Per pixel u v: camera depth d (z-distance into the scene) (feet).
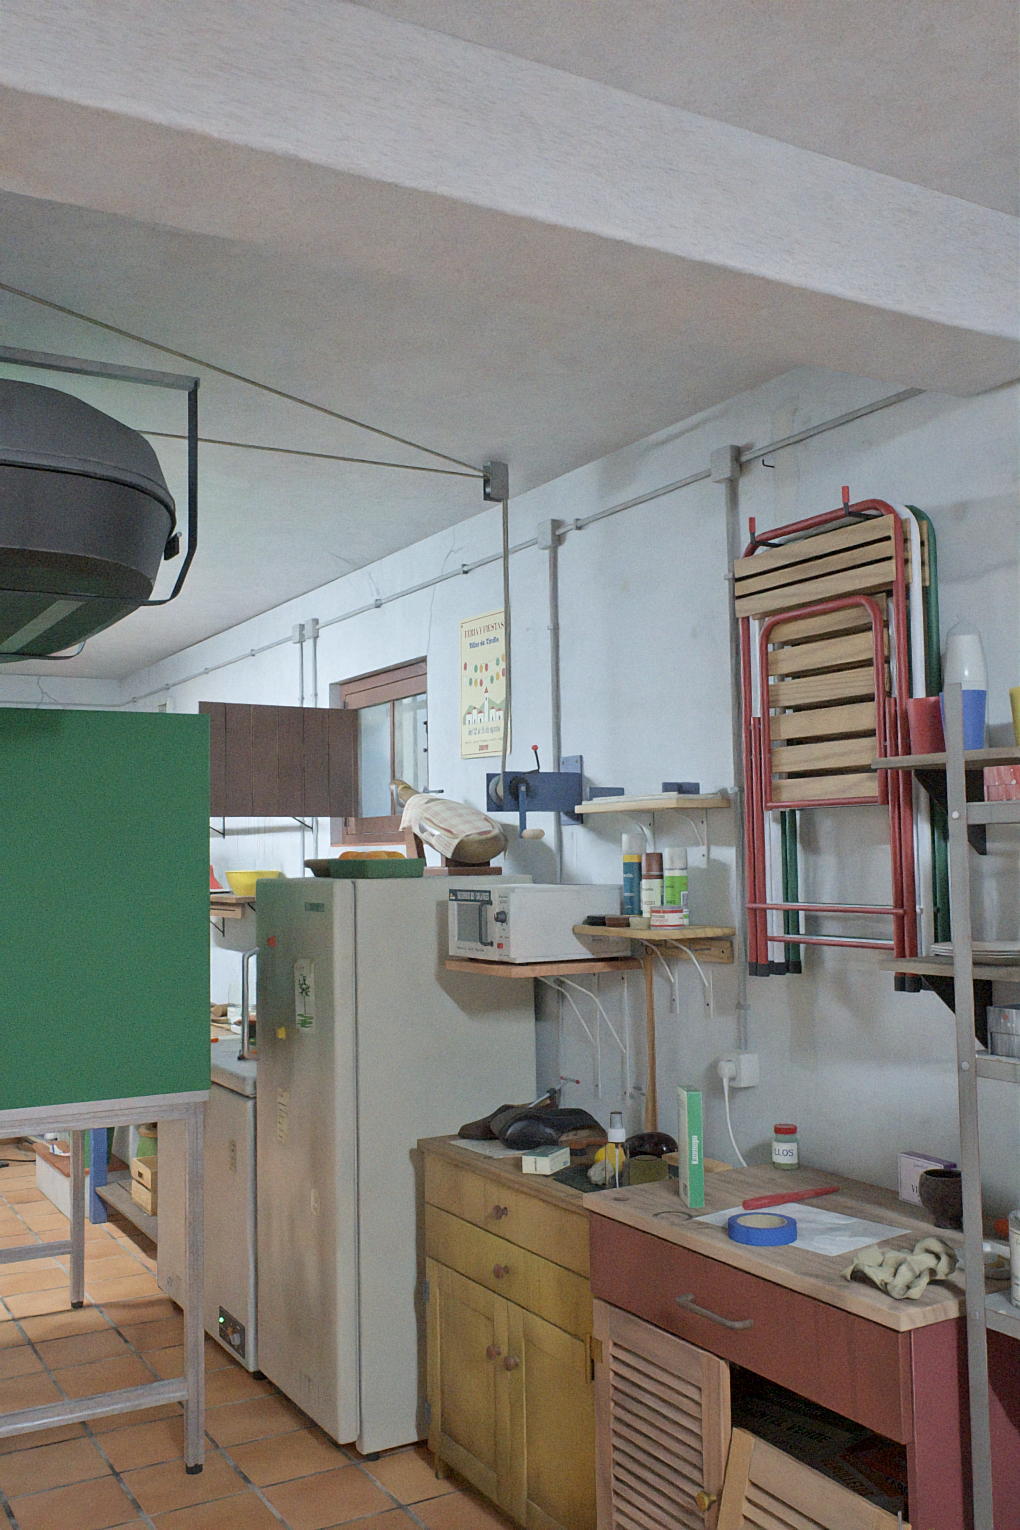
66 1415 10.434
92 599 7.519
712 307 6.612
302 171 5.232
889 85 5.912
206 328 8.487
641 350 8.966
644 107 5.955
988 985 7.808
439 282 6.270
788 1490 6.781
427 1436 11.139
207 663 20.495
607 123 5.849
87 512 6.650
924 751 7.553
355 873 11.486
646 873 10.225
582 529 11.624
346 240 5.826
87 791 10.720
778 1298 6.873
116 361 9.028
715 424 10.088
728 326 6.856
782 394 9.454
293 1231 11.679
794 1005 9.246
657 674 10.660
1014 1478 6.473
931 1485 6.205
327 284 7.861
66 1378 12.886
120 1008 10.736
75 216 6.988
